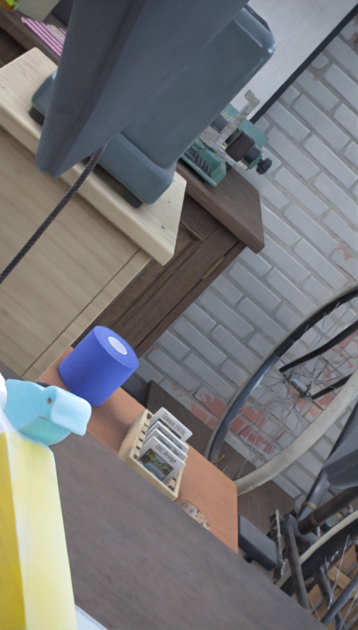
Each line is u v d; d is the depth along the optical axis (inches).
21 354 40.70
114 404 56.64
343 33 114.29
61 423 14.29
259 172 106.15
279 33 110.59
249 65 37.36
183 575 33.28
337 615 75.67
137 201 39.39
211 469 59.44
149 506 35.13
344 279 122.63
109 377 53.68
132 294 102.03
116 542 31.86
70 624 13.13
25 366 40.84
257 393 127.40
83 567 29.55
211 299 124.05
